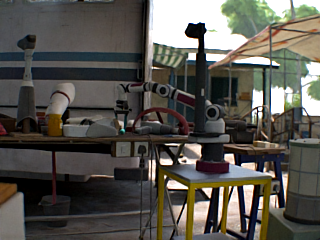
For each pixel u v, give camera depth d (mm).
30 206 3489
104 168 3186
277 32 7027
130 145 1837
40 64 3152
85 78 3167
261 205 3851
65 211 2926
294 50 12413
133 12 3168
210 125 1766
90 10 3152
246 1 24367
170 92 1905
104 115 3177
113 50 3170
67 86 2280
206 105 1800
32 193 4057
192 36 1760
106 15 3162
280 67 24459
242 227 2903
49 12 3145
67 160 3175
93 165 3182
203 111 1720
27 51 1666
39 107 3138
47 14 3145
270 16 27778
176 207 3766
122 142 1818
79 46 3160
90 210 3514
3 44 3137
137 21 3173
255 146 2425
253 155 2292
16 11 3130
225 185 1593
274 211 1779
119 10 3159
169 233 2909
